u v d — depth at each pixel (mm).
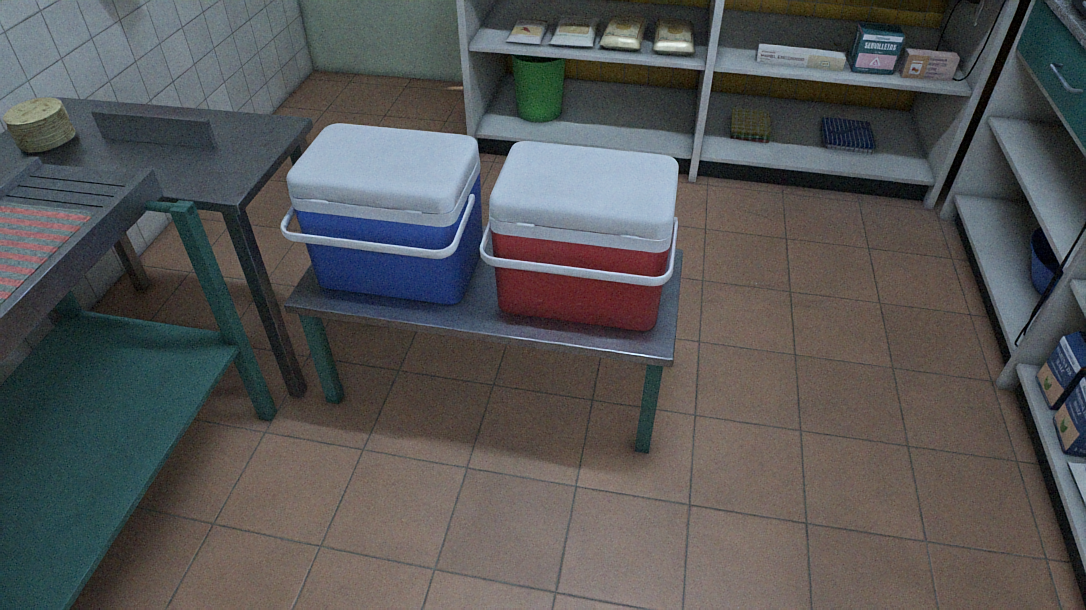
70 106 2014
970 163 2599
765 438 2031
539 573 1746
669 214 1547
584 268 1659
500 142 3074
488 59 3081
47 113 1808
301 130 1896
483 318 1802
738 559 1767
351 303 1845
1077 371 1828
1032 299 2265
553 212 1569
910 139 2981
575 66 3335
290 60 3500
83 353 1844
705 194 2898
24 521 1488
